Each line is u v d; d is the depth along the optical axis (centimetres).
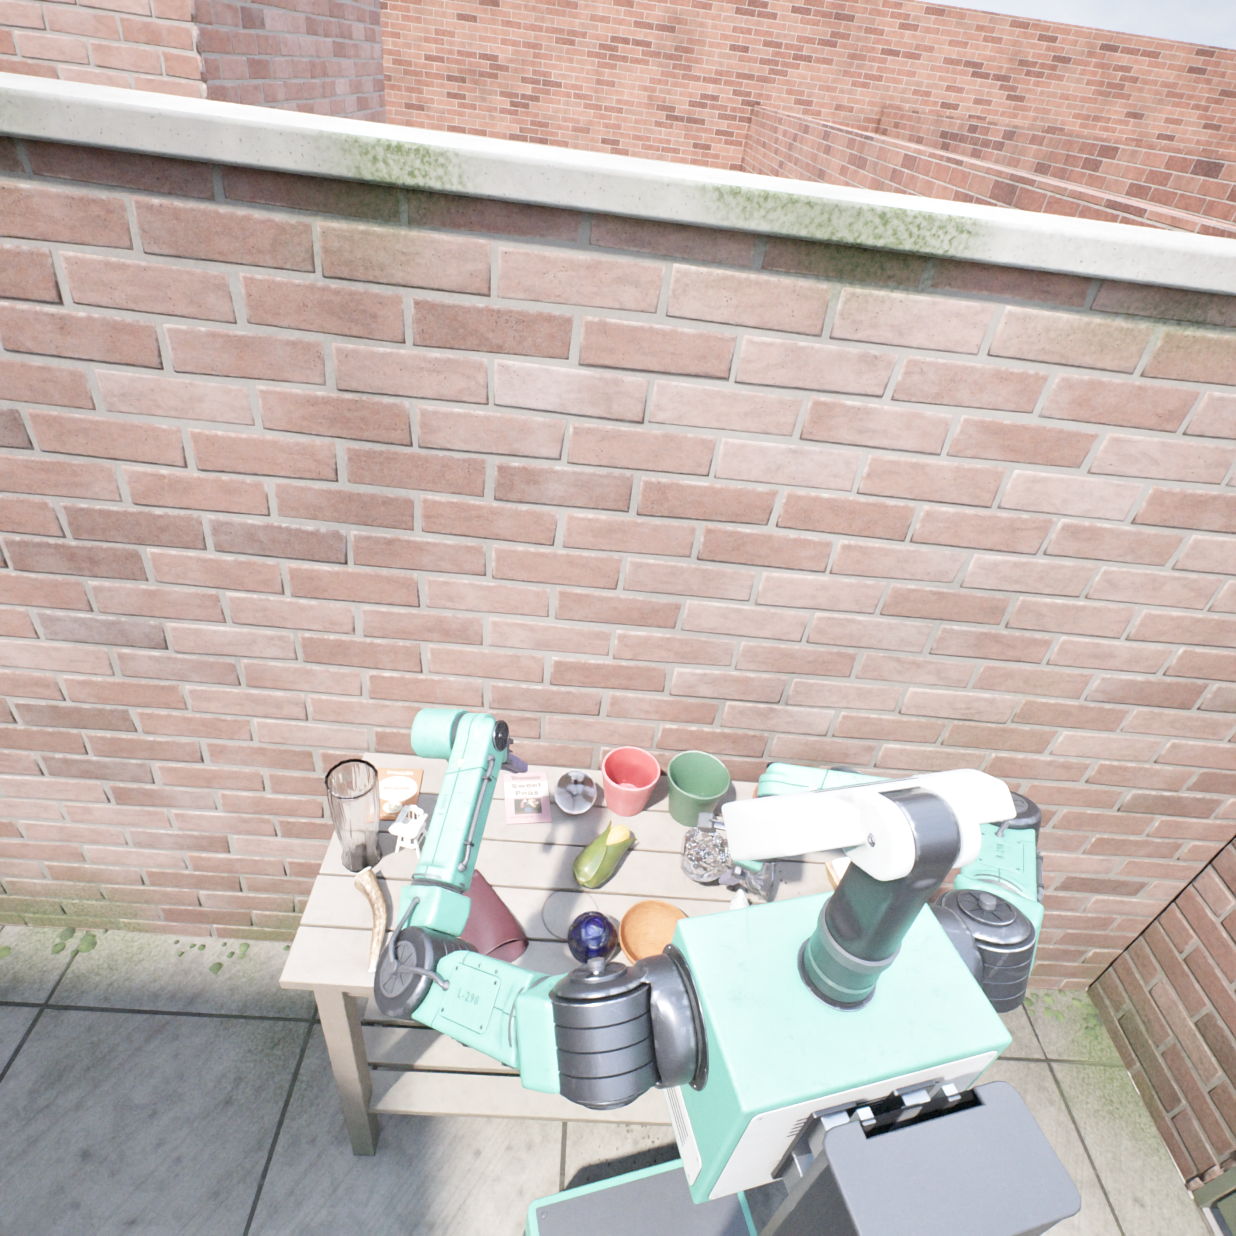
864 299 98.1
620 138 815.6
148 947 184.1
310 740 146.8
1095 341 101.2
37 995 172.5
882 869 51.4
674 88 789.1
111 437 109.4
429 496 115.3
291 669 135.8
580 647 133.0
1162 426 108.5
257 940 188.7
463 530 118.6
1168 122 807.1
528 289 97.4
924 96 793.3
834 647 133.2
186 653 134.0
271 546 120.3
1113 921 184.3
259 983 180.3
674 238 93.8
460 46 768.2
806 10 751.1
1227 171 350.3
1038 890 81.9
